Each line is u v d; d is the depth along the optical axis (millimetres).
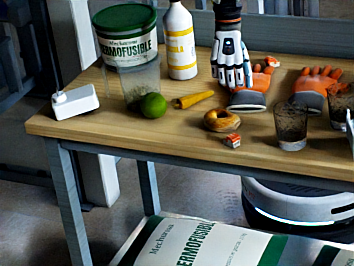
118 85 2284
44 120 2147
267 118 2027
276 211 2771
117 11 2378
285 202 2730
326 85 2098
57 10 2813
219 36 1821
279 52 2355
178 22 2174
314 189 2758
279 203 2746
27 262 2990
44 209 3283
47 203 3320
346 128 1883
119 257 2674
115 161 3414
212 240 2513
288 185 2796
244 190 2908
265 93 2146
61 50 2901
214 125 1973
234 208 3149
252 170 1956
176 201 3233
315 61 2284
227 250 2471
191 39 2218
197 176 3376
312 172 1834
